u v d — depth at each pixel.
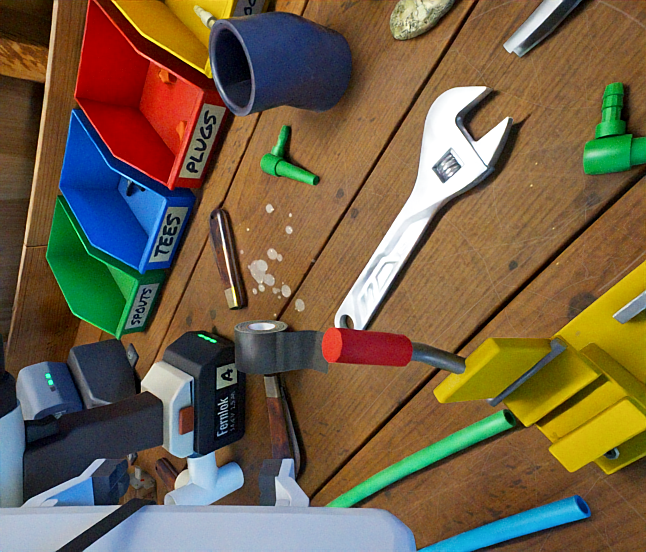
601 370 0.230
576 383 0.230
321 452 0.423
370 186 0.354
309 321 0.416
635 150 0.227
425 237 0.325
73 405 0.626
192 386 0.450
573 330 0.259
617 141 0.230
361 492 0.378
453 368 0.214
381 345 0.192
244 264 0.476
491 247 0.293
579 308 0.263
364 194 0.359
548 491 0.287
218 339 0.494
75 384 0.657
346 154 0.367
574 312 0.265
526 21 0.256
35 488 0.376
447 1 0.289
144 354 0.660
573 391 0.231
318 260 0.401
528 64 0.269
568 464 0.237
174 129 0.533
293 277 0.426
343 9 0.356
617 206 0.247
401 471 0.348
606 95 0.239
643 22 0.234
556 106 0.261
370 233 0.358
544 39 0.263
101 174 0.623
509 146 0.280
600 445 0.226
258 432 0.488
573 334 0.259
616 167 0.232
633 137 0.240
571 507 0.268
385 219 0.347
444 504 0.338
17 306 0.724
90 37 0.501
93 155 0.597
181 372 0.460
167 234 0.539
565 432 0.244
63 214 0.634
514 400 0.251
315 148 0.390
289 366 0.416
